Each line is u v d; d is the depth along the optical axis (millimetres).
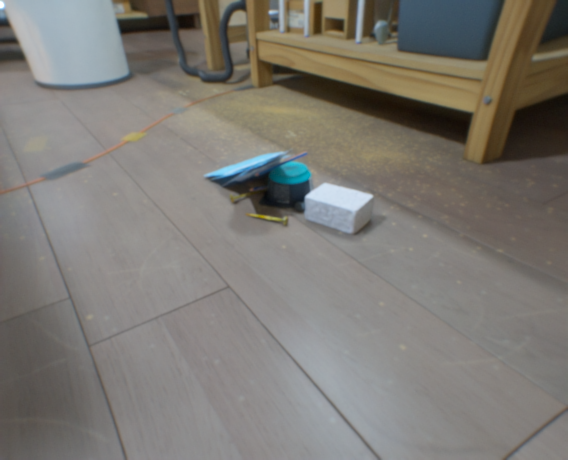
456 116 1206
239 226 741
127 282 618
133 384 466
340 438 405
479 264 624
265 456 393
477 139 906
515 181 847
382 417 421
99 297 592
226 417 427
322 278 607
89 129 1227
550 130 1071
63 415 440
